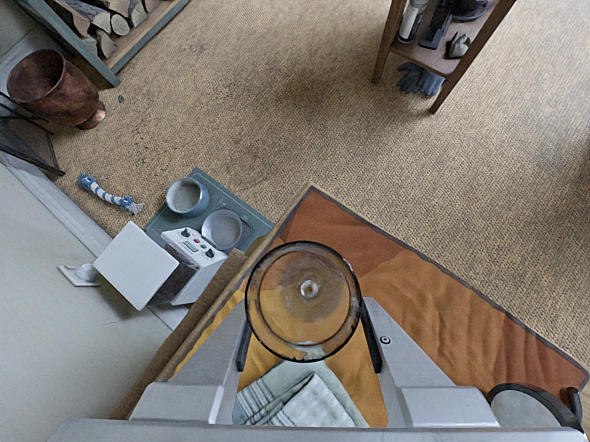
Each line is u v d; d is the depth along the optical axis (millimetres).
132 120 1235
